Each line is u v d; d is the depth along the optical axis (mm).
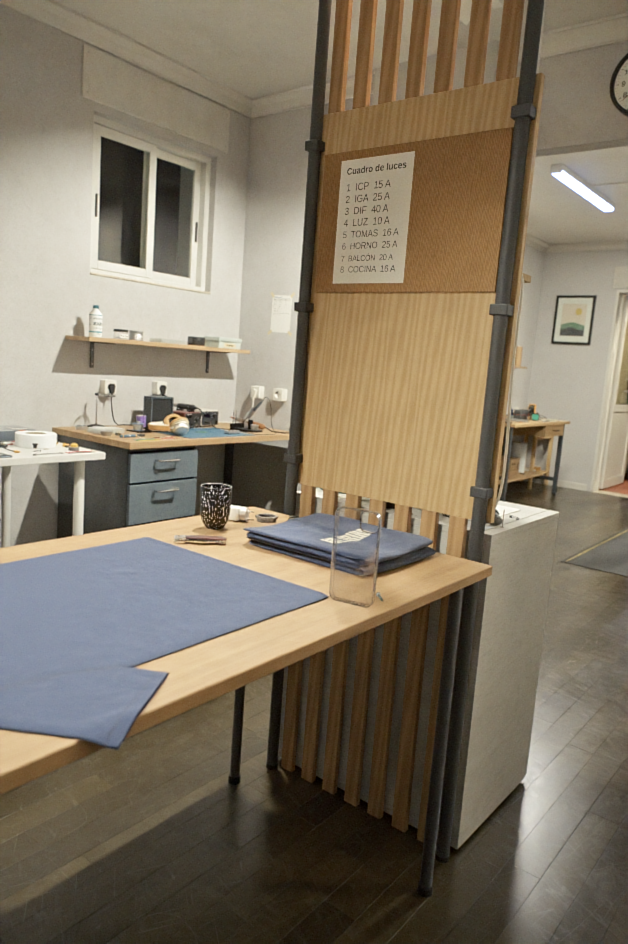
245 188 4193
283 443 4163
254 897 1558
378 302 1749
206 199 4032
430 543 1549
